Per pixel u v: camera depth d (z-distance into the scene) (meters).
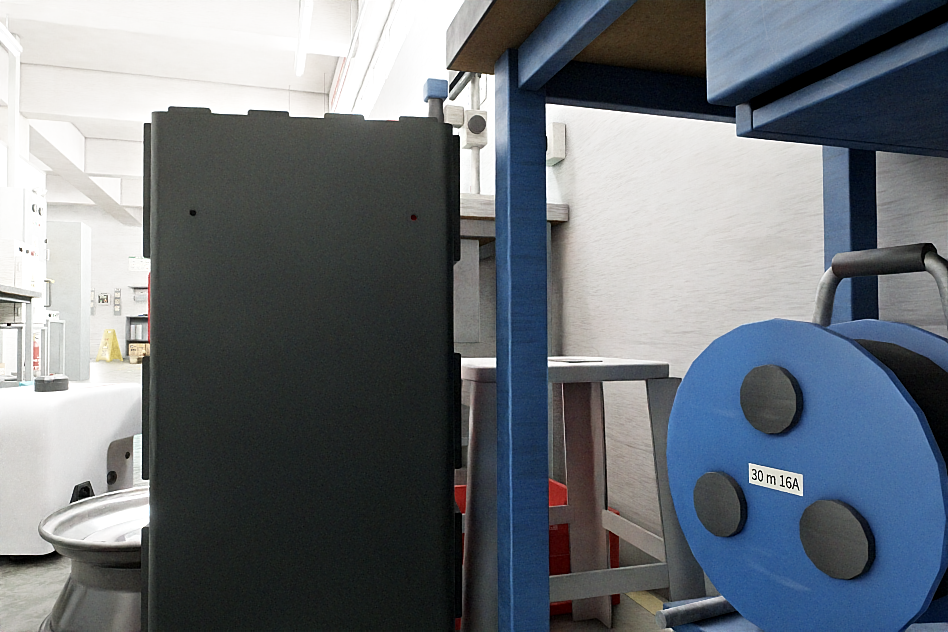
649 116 1.280
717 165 1.087
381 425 0.627
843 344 0.468
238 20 5.013
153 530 0.596
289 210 0.619
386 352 0.629
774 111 0.306
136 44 6.382
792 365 0.505
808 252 0.905
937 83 0.261
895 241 0.780
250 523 0.607
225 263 0.609
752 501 0.538
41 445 1.416
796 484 0.501
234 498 0.606
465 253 1.617
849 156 0.753
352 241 0.627
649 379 0.852
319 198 0.623
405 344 0.632
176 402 0.600
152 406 0.599
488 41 0.619
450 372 0.639
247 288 0.612
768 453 0.524
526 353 0.629
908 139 0.337
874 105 0.286
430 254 0.637
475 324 1.621
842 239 0.761
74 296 7.207
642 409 1.302
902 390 0.433
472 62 0.667
